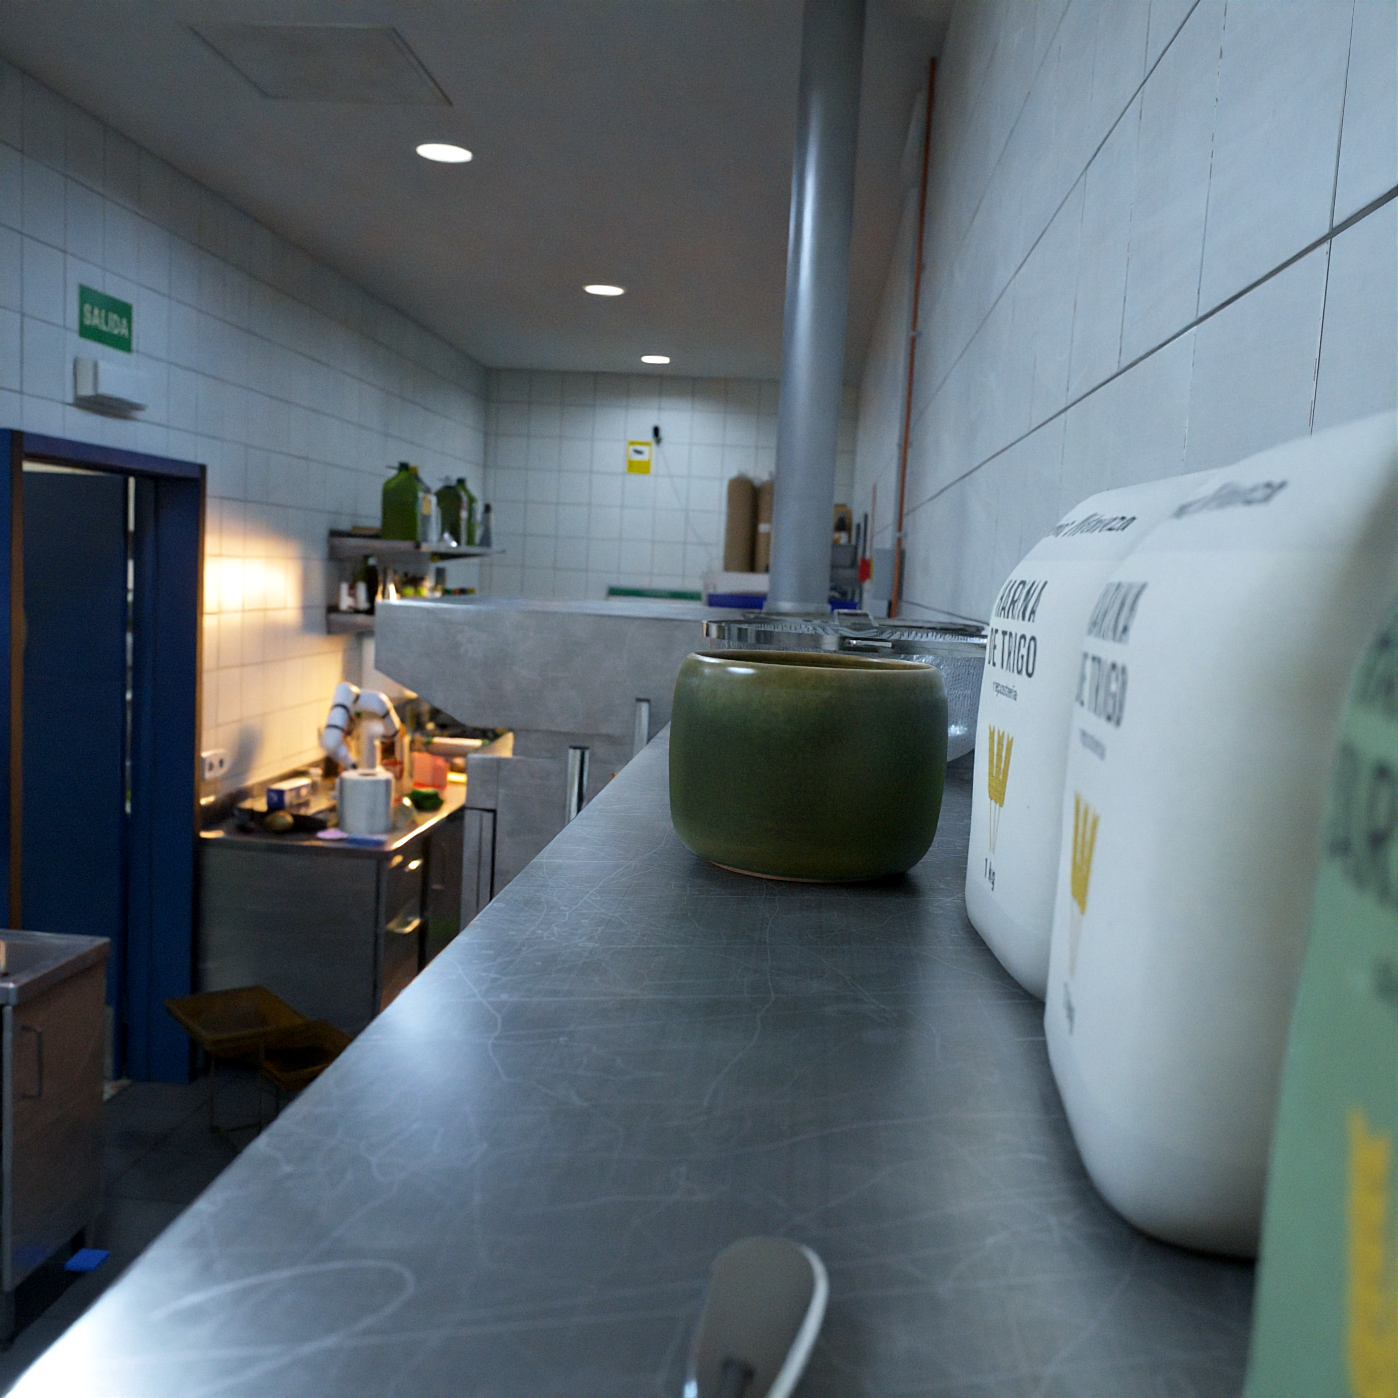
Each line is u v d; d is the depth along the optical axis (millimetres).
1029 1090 285
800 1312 181
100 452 3798
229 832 4674
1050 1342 190
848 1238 217
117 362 3964
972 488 1838
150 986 4604
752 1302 183
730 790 457
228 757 4907
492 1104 262
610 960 362
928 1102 276
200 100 3576
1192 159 800
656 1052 295
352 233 4981
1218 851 208
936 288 2692
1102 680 252
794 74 3151
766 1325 178
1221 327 719
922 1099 277
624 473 8289
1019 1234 222
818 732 446
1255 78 688
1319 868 130
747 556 6833
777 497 2662
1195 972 210
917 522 2800
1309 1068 122
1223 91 744
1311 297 588
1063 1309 199
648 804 603
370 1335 183
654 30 2939
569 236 4840
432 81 3322
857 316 6019
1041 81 1436
